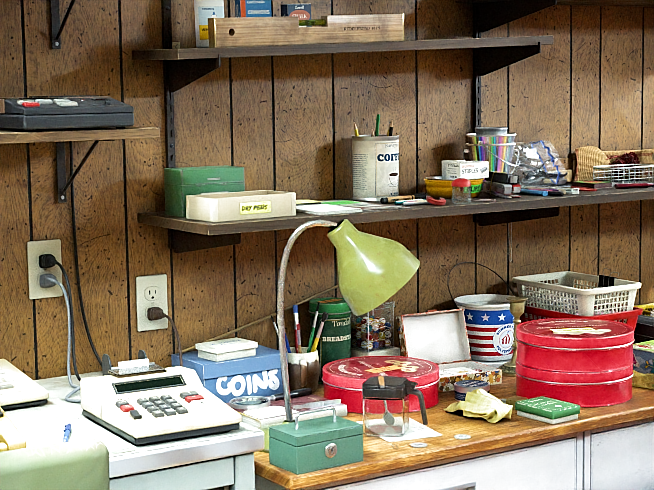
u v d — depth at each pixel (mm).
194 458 2203
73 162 2736
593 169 3339
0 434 2076
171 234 2855
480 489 2604
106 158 2773
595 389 2775
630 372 2831
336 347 3006
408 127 3177
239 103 2929
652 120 3606
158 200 2845
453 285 3292
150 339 2864
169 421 2210
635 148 3582
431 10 3183
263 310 3008
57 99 2477
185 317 2904
